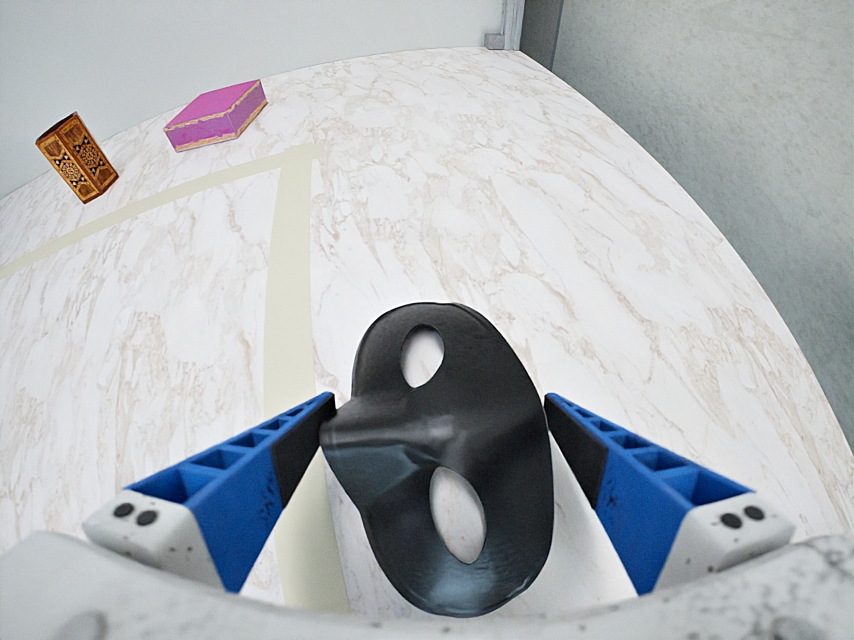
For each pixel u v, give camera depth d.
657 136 0.392
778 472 0.139
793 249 0.242
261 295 0.208
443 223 0.239
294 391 0.174
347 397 0.173
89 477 0.139
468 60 0.447
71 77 0.302
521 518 0.119
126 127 0.421
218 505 0.056
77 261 0.240
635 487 0.066
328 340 0.191
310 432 0.109
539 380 0.177
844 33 0.119
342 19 0.411
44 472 0.136
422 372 0.180
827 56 0.140
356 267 0.218
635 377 0.176
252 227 0.244
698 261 0.223
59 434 0.151
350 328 0.195
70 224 0.279
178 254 0.233
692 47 0.273
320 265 0.220
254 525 0.068
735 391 0.168
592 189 0.264
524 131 0.314
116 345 0.189
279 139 0.319
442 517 0.143
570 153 0.294
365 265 0.219
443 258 0.221
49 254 0.252
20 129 0.312
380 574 0.129
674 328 0.192
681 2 0.253
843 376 0.202
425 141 0.301
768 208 0.261
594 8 0.393
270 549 0.132
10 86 0.253
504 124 0.321
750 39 0.201
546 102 0.359
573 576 0.126
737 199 0.299
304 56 0.447
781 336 0.187
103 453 0.148
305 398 0.172
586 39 0.446
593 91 0.489
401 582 0.117
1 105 0.264
